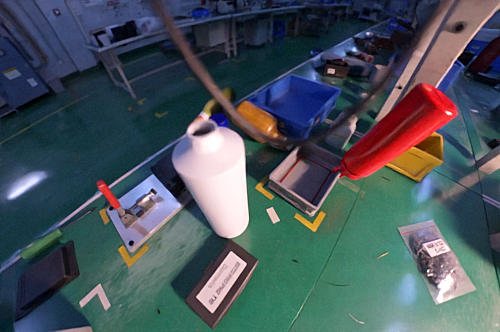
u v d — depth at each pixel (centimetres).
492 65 104.7
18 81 236.1
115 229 33.7
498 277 23.3
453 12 15.3
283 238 31.9
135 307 24.8
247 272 26.4
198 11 273.0
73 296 25.1
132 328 22.8
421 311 22.1
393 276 26.2
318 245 30.7
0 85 220.0
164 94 244.0
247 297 25.9
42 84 267.4
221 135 17.2
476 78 87.5
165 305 25.1
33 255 28.6
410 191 37.1
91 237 32.5
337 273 27.5
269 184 38.5
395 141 23.6
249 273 26.3
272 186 37.5
